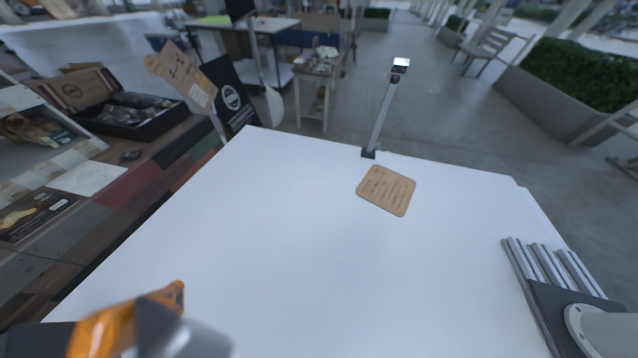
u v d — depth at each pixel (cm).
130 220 69.5
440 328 33.7
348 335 32.5
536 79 274.6
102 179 62.6
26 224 50.4
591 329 29.8
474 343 32.4
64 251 53.6
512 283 39.5
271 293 36.4
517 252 41.6
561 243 46.8
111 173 64.6
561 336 30.8
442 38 666.5
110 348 10.2
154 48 427.5
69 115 76.1
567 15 294.2
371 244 44.3
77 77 77.6
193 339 7.5
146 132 76.0
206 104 101.1
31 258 47.8
